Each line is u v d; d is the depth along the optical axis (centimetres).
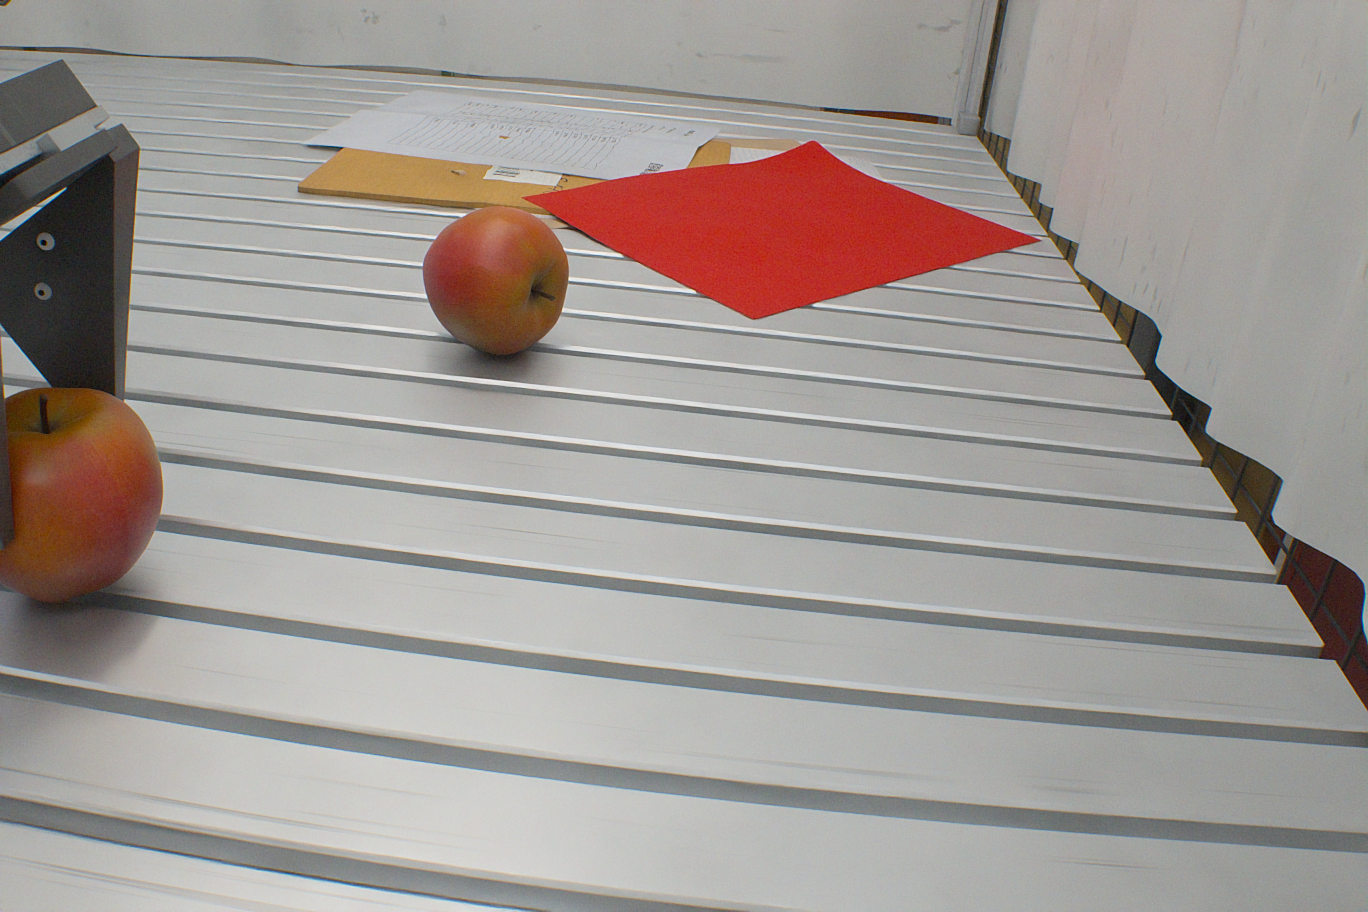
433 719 33.5
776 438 50.4
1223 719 35.6
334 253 66.4
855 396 54.6
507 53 111.1
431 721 33.4
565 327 59.3
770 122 102.7
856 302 65.3
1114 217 69.3
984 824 32.3
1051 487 48.2
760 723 34.3
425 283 54.1
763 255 70.9
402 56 113.1
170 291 60.0
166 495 42.8
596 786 31.6
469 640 36.9
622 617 38.5
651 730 33.8
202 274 62.5
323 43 111.1
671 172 83.4
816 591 40.5
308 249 66.7
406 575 39.7
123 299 37.7
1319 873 29.7
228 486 43.7
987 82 195.7
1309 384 48.4
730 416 52.9
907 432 52.4
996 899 28.7
